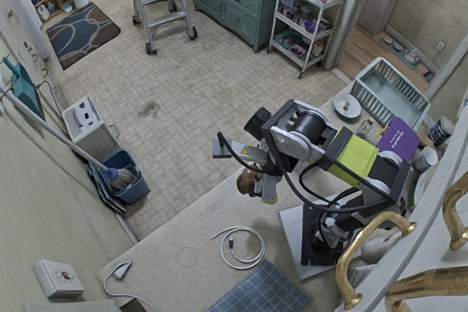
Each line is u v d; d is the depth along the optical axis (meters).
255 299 0.640
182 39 2.419
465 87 1.155
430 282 0.065
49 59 2.380
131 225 1.623
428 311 0.094
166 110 2.027
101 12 2.731
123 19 2.632
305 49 2.132
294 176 0.804
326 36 2.027
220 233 0.725
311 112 0.419
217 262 0.688
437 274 0.064
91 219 0.996
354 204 0.492
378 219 0.216
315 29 1.707
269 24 2.084
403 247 0.196
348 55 2.388
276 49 2.366
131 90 2.123
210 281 0.663
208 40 2.409
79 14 2.762
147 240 0.710
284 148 0.437
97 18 2.669
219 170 1.809
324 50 2.099
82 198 1.060
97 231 0.969
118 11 2.727
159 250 0.698
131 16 2.653
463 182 0.101
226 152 0.498
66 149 1.287
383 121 0.905
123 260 0.679
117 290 0.637
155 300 0.632
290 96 2.106
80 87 2.157
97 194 1.410
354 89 0.910
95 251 0.793
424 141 0.832
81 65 2.294
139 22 2.556
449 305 0.081
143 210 1.672
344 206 0.545
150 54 2.325
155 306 0.624
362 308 0.164
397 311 0.096
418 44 2.365
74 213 0.837
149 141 1.902
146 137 1.917
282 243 0.713
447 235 0.141
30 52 1.378
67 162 1.159
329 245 0.622
